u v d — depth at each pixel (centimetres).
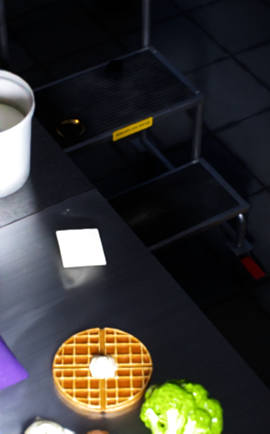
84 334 204.2
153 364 201.1
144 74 307.3
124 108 297.2
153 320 208.1
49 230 223.9
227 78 385.1
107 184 348.1
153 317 208.6
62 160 238.2
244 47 397.6
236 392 196.9
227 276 322.2
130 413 193.6
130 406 194.7
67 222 225.5
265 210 340.8
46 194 231.0
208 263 325.6
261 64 390.8
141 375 197.9
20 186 231.9
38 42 398.5
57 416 193.0
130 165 354.2
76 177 234.6
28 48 396.0
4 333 205.6
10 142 219.8
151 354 202.6
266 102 376.4
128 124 293.2
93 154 357.6
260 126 367.8
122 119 294.1
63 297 211.8
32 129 245.0
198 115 305.4
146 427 191.6
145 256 219.3
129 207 301.9
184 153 358.3
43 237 222.6
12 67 388.4
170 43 398.7
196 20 408.6
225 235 333.4
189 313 209.4
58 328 206.6
